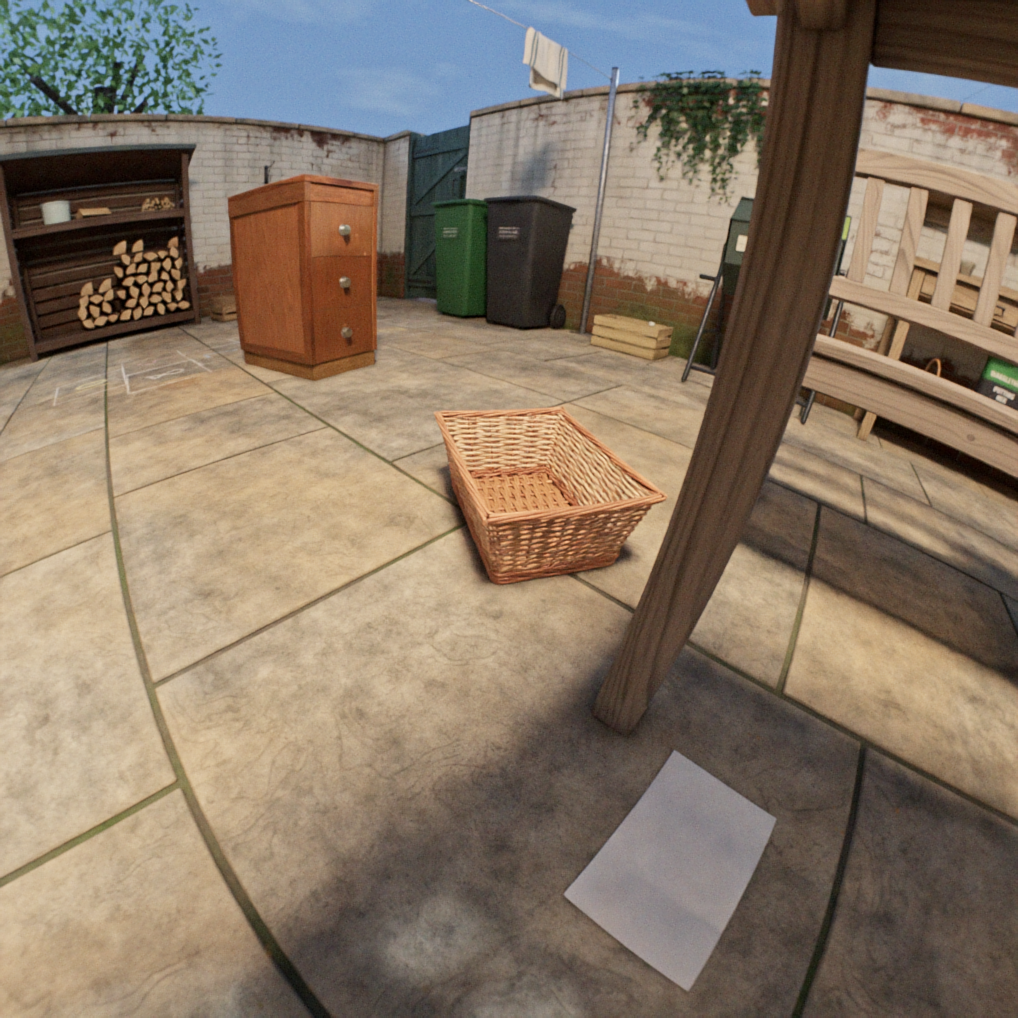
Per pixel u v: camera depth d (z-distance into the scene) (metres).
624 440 1.206
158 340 2.298
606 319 2.451
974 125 0.938
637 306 2.708
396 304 3.866
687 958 0.220
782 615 0.613
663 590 0.331
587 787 0.377
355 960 0.214
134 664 0.417
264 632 0.509
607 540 0.651
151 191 2.357
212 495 0.775
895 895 0.225
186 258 2.720
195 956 0.181
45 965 0.124
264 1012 0.160
